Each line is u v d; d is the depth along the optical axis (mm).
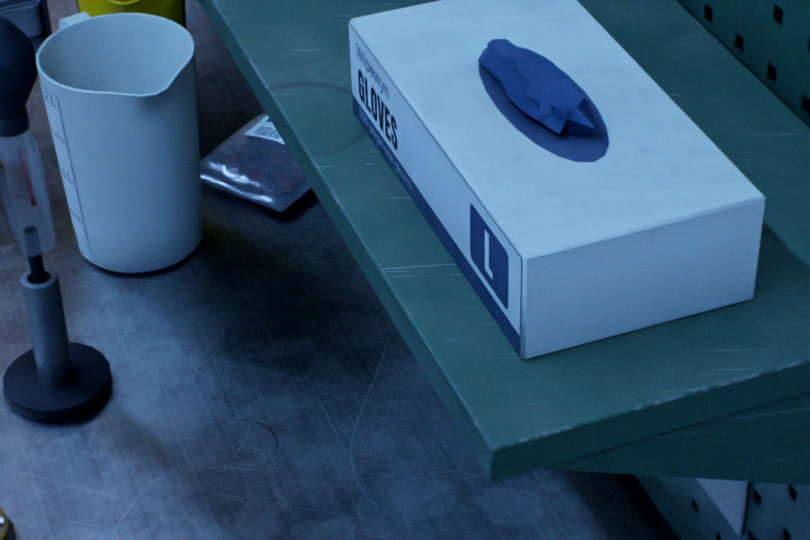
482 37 991
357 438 1481
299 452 1469
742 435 885
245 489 1436
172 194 1623
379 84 983
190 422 1501
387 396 1521
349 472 1449
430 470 1449
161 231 1639
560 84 917
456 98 942
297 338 1585
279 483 1441
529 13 1011
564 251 838
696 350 873
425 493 1428
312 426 1494
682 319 892
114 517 1415
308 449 1472
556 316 860
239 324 1602
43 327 1484
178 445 1479
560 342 870
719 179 878
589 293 859
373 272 941
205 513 1416
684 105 1048
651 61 1088
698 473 889
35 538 1399
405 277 924
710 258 875
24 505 1428
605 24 1124
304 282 1649
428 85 953
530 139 909
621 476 1439
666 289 876
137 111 1548
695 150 898
